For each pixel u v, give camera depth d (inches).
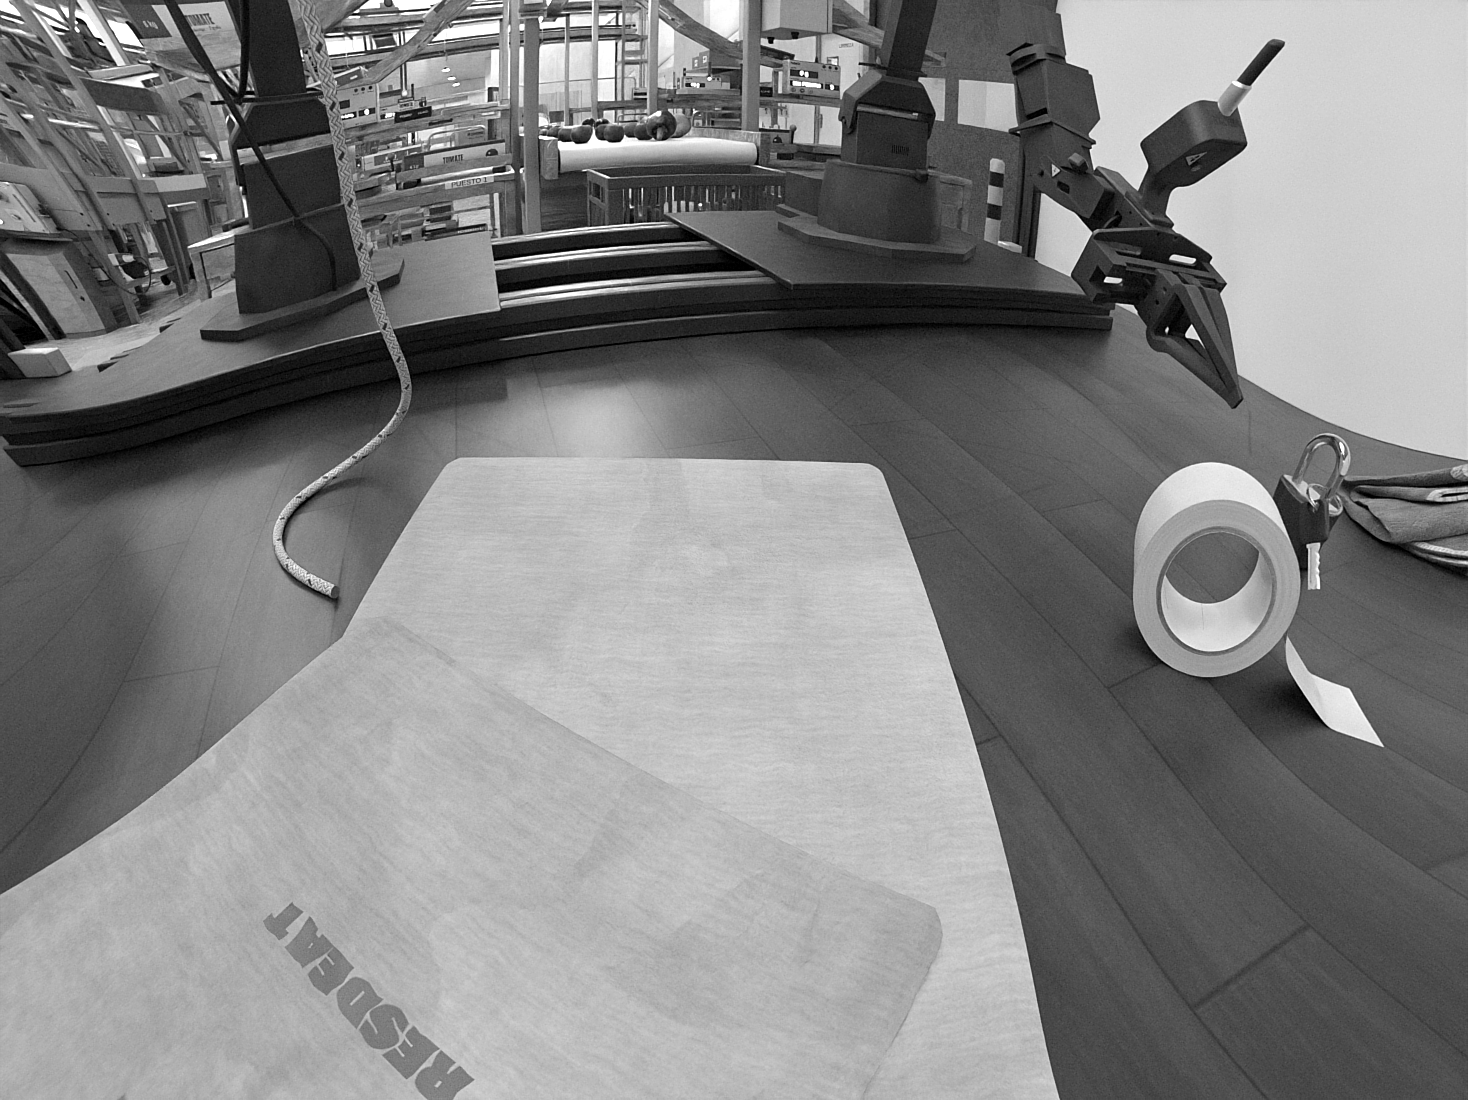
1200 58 21.96
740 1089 4.91
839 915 6.44
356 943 5.77
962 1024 5.33
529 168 63.63
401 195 82.17
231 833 6.55
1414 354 17.86
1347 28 18.54
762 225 28.40
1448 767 7.44
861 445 15.07
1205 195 23.20
